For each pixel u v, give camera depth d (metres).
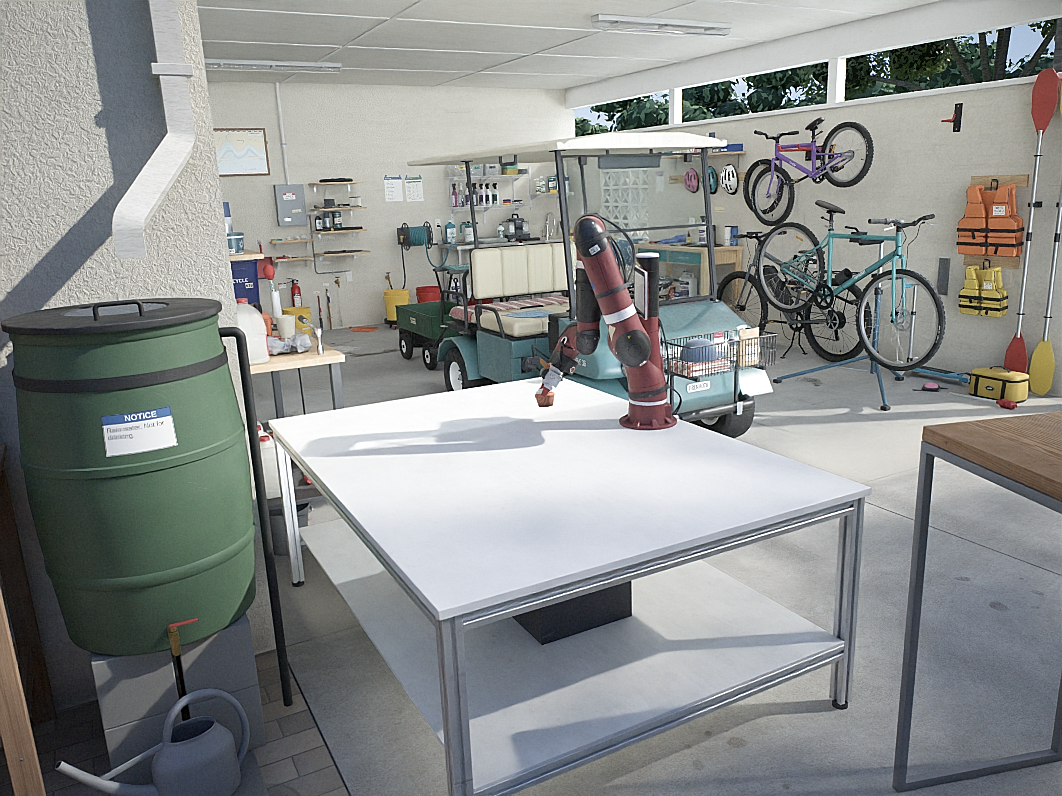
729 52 8.005
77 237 2.394
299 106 9.180
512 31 6.588
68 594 2.139
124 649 2.157
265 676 2.774
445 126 10.021
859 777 2.202
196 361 2.121
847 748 2.315
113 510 2.034
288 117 9.149
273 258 9.378
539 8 5.774
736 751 2.321
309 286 9.634
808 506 2.207
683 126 8.731
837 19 6.628
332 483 2.519
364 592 2.826
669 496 2.308
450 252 10.382
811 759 2.277
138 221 2.193
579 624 2.508
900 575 3.294
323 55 7.370
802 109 7.305
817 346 7.099
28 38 2.245
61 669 2.613
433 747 2.387
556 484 2.435
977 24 5.846
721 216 8.457
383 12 5.703
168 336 2.053
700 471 2.496
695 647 2.414
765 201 7.890
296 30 6.205
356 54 7.387
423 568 1.928
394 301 9.547
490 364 5.548
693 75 8.502
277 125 9.112
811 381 6.445
